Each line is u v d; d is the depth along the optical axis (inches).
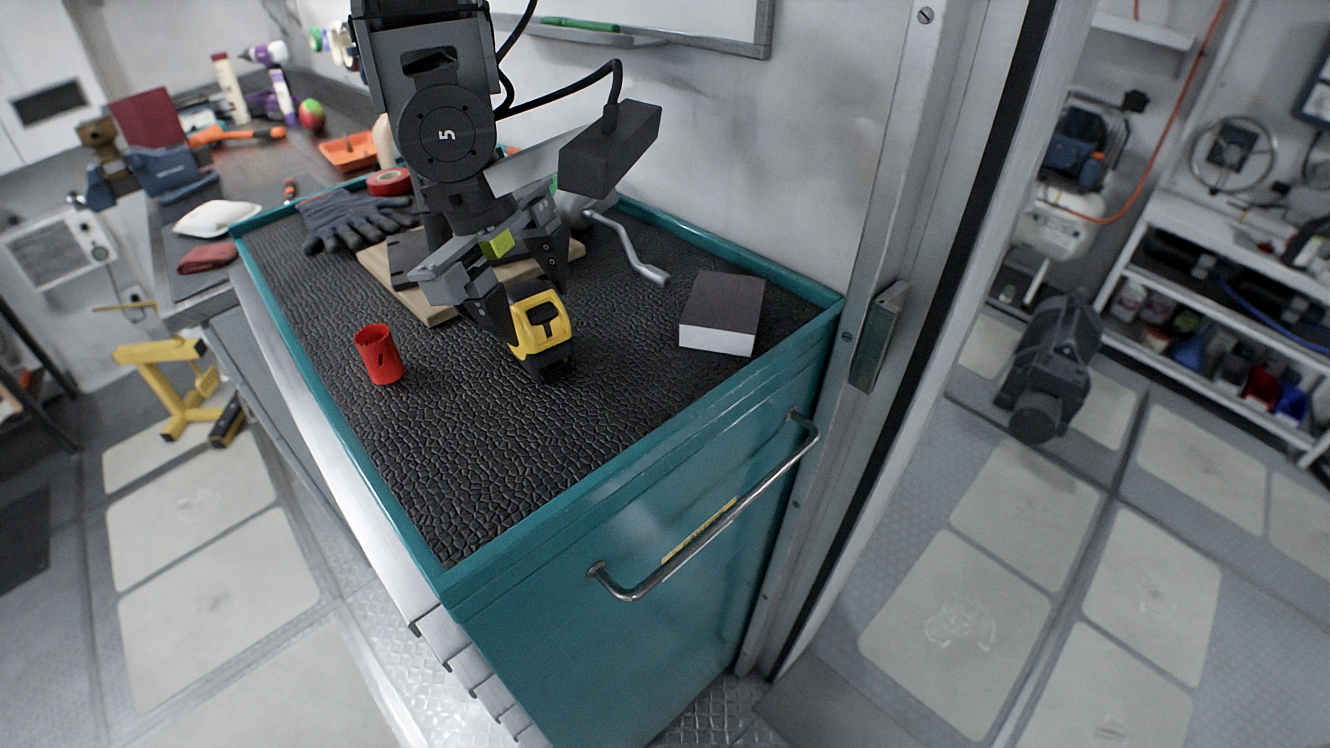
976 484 62.16
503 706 20.97
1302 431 61.79
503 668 16.20
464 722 43.47
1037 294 90.09
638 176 27.31
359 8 10.52
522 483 15.37
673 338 20.26
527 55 28.87
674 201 26.29
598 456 16.11
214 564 53.40
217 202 37.39
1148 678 43.54
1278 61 53.66
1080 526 57.06
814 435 20.91
